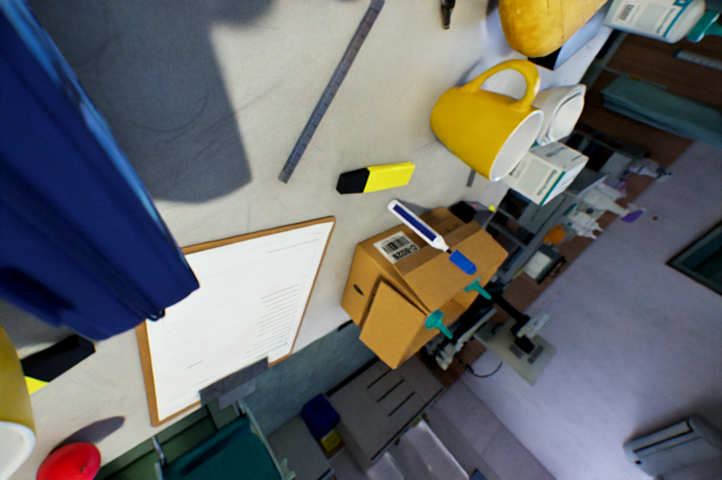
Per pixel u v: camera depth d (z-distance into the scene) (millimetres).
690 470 3229
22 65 64
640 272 3034
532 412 4400
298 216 353
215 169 251
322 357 3135
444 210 592
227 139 241
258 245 334
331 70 262
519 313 2099
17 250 82
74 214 86
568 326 3683
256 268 356
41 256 87
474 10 327
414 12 279
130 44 172
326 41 243
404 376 4566
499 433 4733
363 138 341
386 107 333
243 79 221
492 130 330
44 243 86
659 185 2758
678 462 3105
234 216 294
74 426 334
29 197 75
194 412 2033
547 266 1724
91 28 159
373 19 248
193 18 182
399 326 454
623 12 508
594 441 3870
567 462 4231
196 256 287
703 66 2393
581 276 3422
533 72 299
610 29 594
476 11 329
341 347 3329
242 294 370
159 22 174
